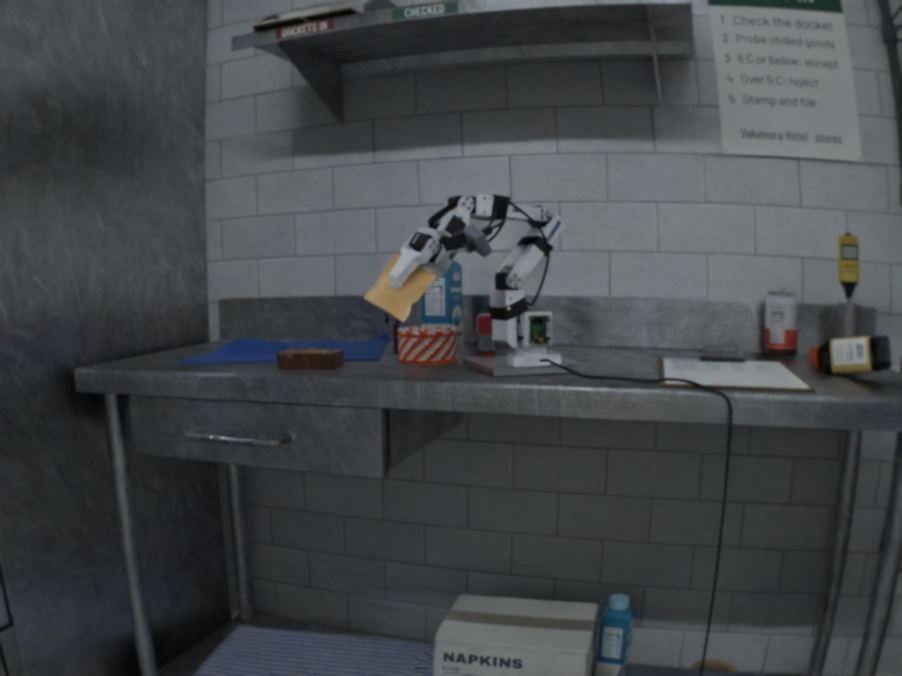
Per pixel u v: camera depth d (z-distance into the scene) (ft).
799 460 4.582
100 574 4.964
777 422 3.073
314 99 5.474
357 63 5.255
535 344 3.754
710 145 4.486
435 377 3.728
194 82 5.633
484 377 3.692
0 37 3.764
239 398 4.088
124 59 4.842
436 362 4.221
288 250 5.755
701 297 4.687
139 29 4.936
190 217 5.769
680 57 4.444
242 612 6.161
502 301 3.816
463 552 5.613
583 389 3.395
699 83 4.432
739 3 4.176
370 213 5.460
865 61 3.930
